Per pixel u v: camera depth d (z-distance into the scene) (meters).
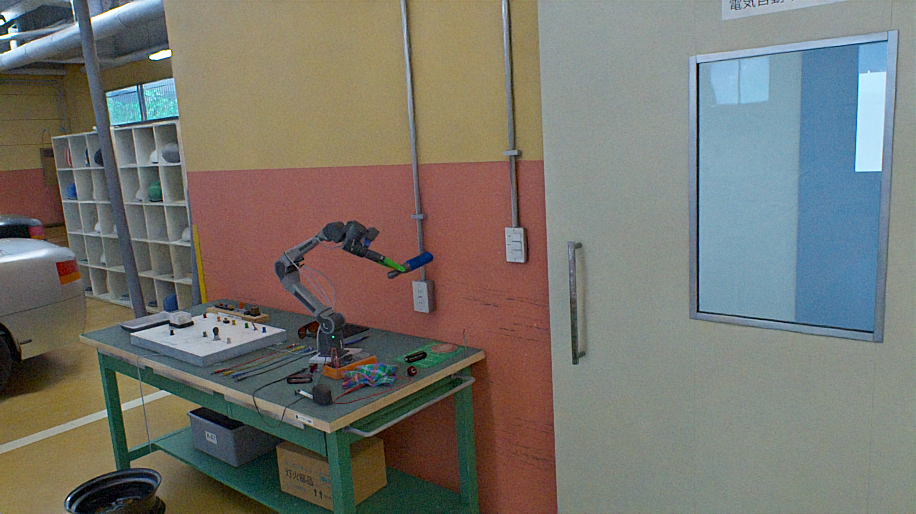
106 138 3.858
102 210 7.206
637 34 1.841
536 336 2.312
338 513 2.035
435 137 2.455
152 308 6.823
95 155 6.936
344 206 2.850
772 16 1.618
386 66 2.552
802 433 1.743
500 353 2.431
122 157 6.675
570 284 2.052
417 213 2.538
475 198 2.380
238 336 2.681
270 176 3.159
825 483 1.727
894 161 1.510
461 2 2.274
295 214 3.084
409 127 2.530
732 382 1.839
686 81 1.778
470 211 2.406
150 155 6.358
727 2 1.677
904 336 1.556
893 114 1.492
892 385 1.590
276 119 3.055
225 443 2.969
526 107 2.179
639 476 2.082
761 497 1.843
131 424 3.980
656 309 1.947
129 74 15.289
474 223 2.403
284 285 2.485
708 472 1.931
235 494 3.088
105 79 16.115
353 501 2.047
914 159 1.485
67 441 3.796
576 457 2.226
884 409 1.610
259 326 2.812
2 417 4.224
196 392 2.503
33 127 16.199
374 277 2.805
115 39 15.158
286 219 3.137
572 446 2.228
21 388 4.751
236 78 3.203
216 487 3.164
